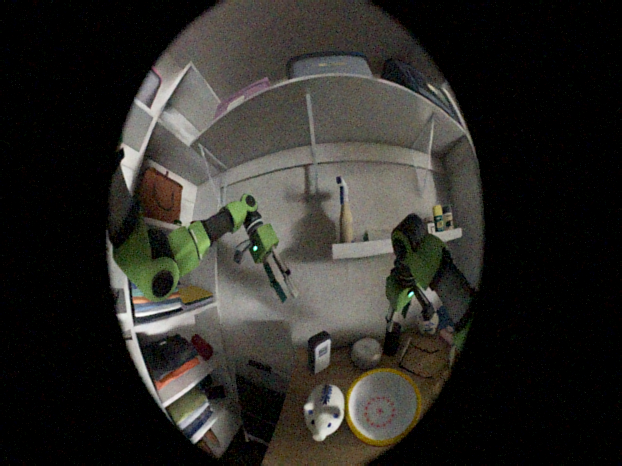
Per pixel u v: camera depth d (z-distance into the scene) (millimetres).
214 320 565
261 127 427
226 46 346
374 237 360
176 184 441
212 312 573
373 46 323
